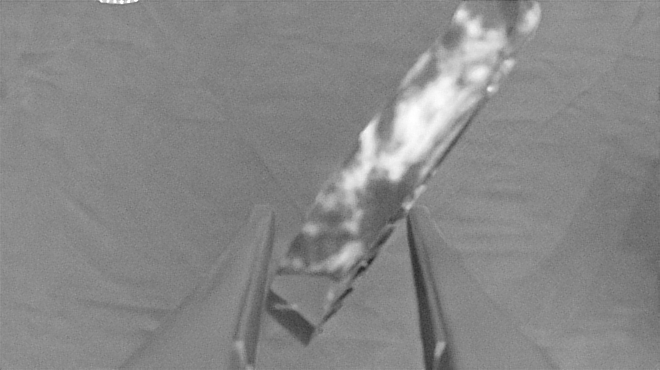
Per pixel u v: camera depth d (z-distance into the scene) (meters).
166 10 0.446
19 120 0.455
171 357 0.085
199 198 0.436
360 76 0.428
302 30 0.434
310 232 0.112
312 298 0.118
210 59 0.440
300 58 0.433
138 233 0.440
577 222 0.408
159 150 0.441
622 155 0.407
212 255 0.433
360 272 0.128
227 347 0.089
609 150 0.408
